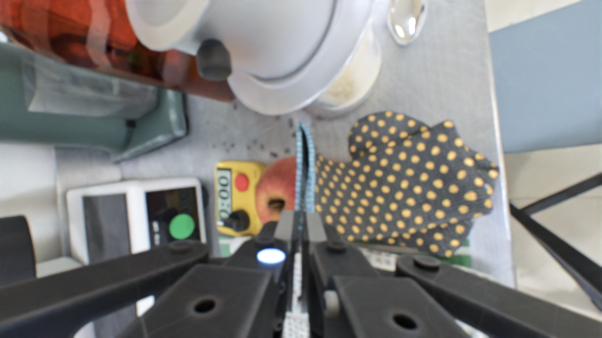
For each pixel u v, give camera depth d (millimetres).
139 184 227
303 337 205
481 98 137
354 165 167
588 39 407
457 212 132
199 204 278
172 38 70
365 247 182
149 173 405
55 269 316
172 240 245
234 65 97
